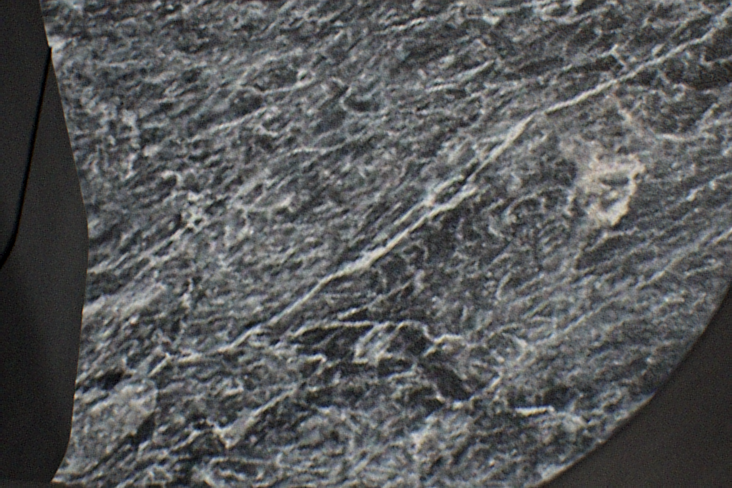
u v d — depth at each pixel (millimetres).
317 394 282
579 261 281
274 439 281
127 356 286
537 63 287
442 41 290
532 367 279
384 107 289
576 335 279
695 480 78
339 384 282
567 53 287
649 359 277
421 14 291
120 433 284
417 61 290
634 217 281
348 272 285
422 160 287
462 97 288
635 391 276
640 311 279
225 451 282
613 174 283
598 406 277
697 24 286
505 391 279
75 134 294
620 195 282
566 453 276
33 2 150
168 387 285
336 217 287
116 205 291
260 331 285
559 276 281
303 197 288
